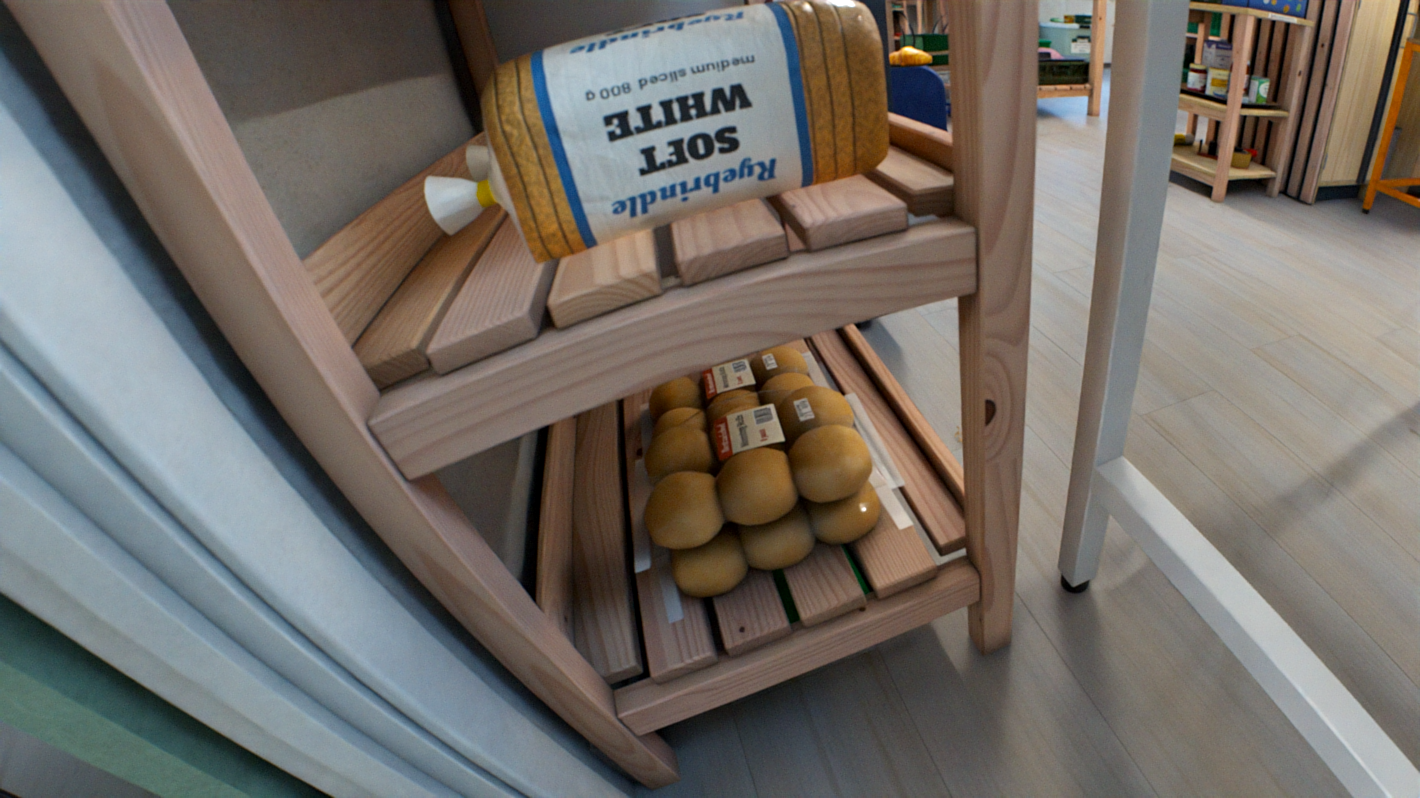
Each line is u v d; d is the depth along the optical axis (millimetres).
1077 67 2824
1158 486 864
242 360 173
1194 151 2029
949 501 615
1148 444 932
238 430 171
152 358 126
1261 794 541
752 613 522
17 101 72
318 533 216
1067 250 1497
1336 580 727
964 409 462
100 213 108
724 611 524
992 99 282
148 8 91
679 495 476
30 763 422
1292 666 412
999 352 402
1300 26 1497
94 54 81
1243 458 904
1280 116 1749
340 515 252
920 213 350
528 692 422
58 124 87
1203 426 963
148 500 126
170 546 135
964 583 569
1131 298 455
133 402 116
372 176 338
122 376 112
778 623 515
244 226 150
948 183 349
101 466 107
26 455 88
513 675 408
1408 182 1916
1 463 80
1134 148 366
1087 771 575
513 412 272
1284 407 1000
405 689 251
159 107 104
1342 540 776
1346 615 687
